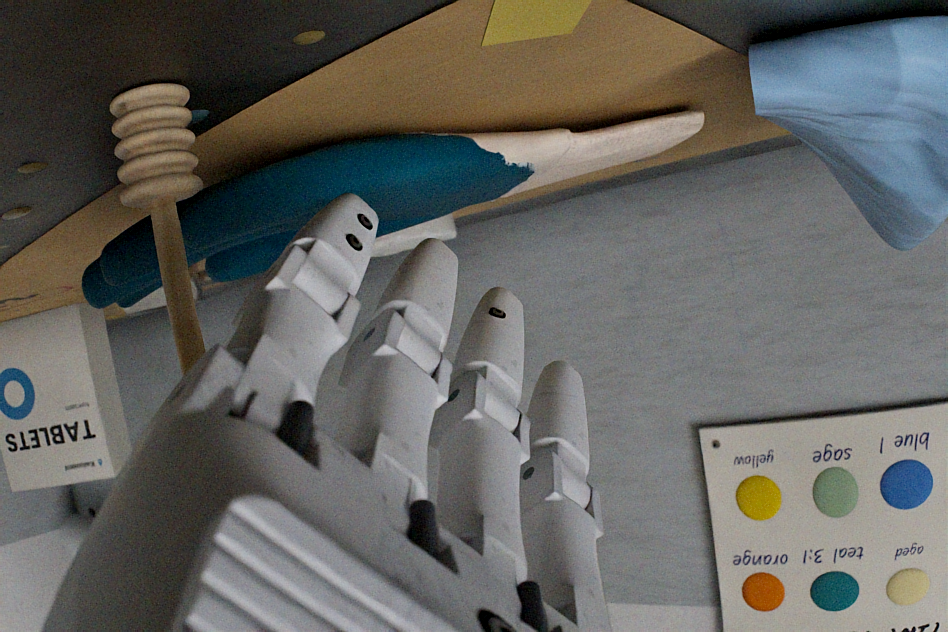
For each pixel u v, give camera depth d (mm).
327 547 58
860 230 565
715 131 428
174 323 171
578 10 178
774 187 604
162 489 60
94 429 682
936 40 196
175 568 51
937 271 530
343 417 112
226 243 271
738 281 634
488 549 103
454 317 820
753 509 640
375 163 246
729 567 661
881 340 566
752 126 430
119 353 1281
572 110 301
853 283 575
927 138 240
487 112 277
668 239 667
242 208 223
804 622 620
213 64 165
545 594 115
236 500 53
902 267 548
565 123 327
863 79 210
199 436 69
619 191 688
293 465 72
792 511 620
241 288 1032
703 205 643
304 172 233
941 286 529
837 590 597
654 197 669
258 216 227
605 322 716
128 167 163
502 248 772
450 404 140
